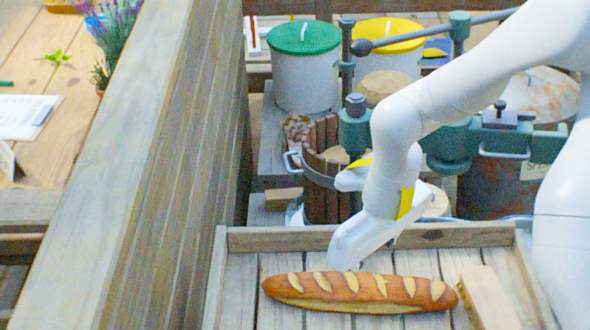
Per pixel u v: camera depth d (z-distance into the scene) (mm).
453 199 3049
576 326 772
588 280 760
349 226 1159
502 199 2677
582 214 766
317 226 1481
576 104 2544
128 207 1024
